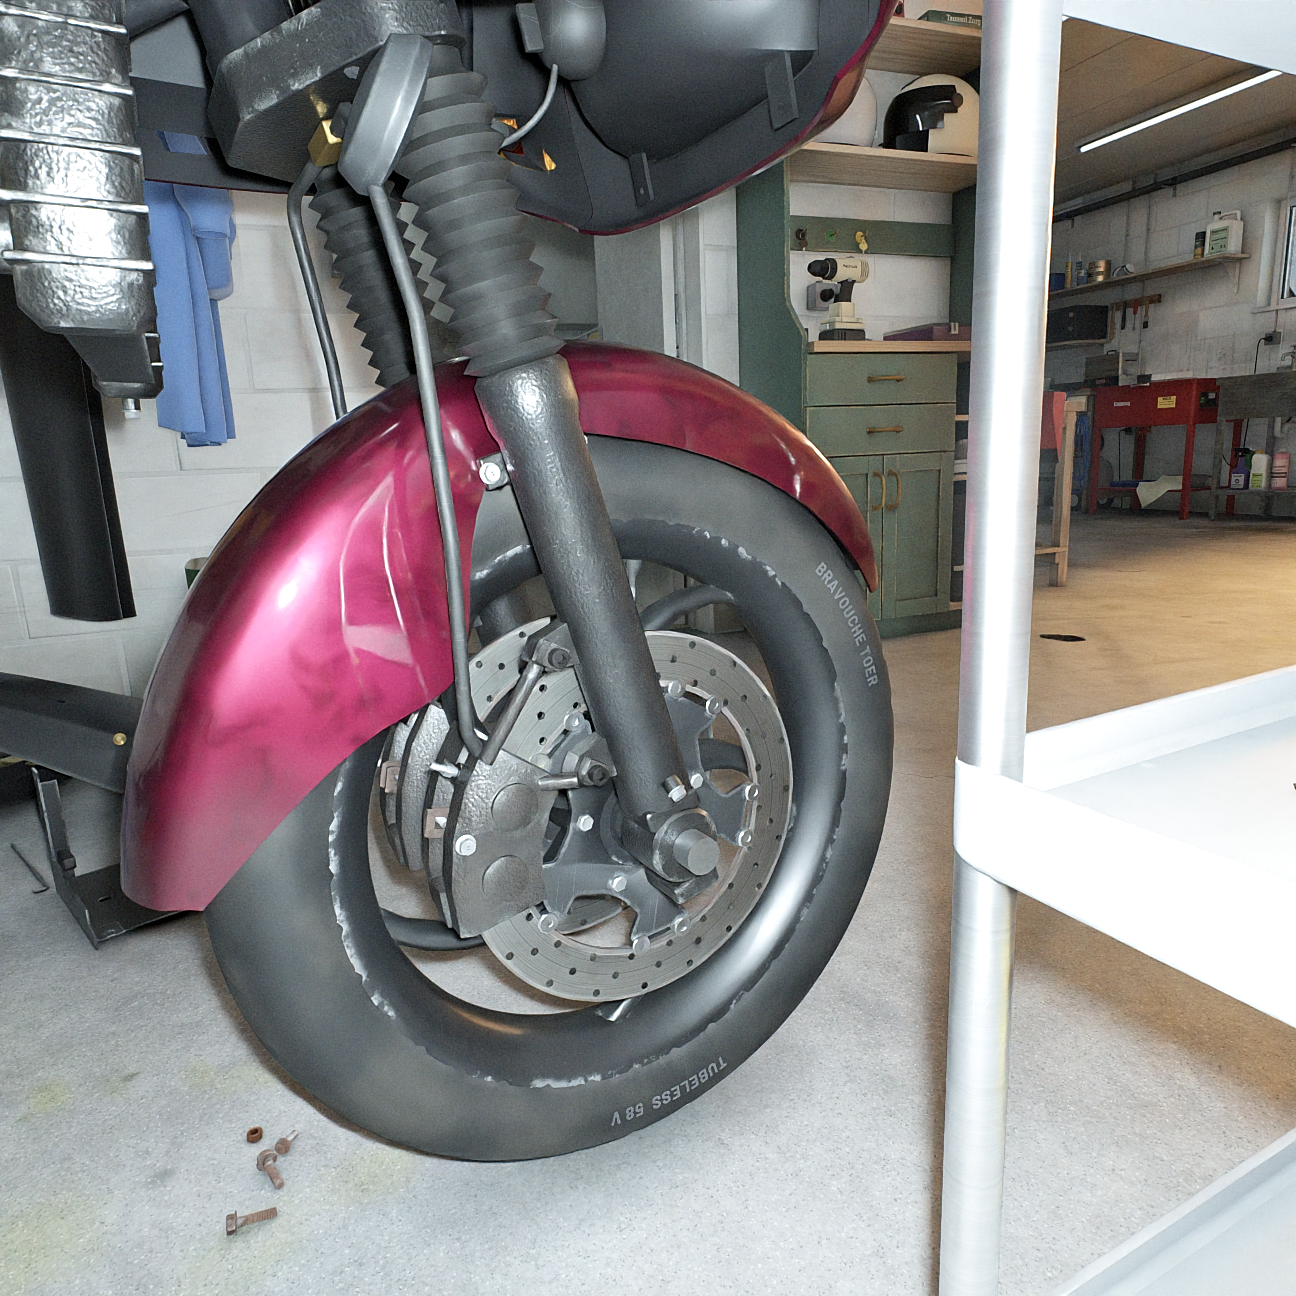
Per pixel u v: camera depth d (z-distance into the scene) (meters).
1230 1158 0.756
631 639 0.610
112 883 1.320
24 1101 0.888
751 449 0.704
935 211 2.977
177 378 1.856
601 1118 0.753
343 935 0.629
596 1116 0.750
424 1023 0.678
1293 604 3.037
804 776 0.861
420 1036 0.673
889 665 2.454
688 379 0.669
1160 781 0.377
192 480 2.323
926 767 1.683
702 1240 0.700
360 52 0.482
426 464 0.577
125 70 0.364
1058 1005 0.967
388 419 0.575
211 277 1.975
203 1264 0.698
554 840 0.765
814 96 0.617
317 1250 0.706
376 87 0.467
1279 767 0.387
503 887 0.613
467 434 0.590
